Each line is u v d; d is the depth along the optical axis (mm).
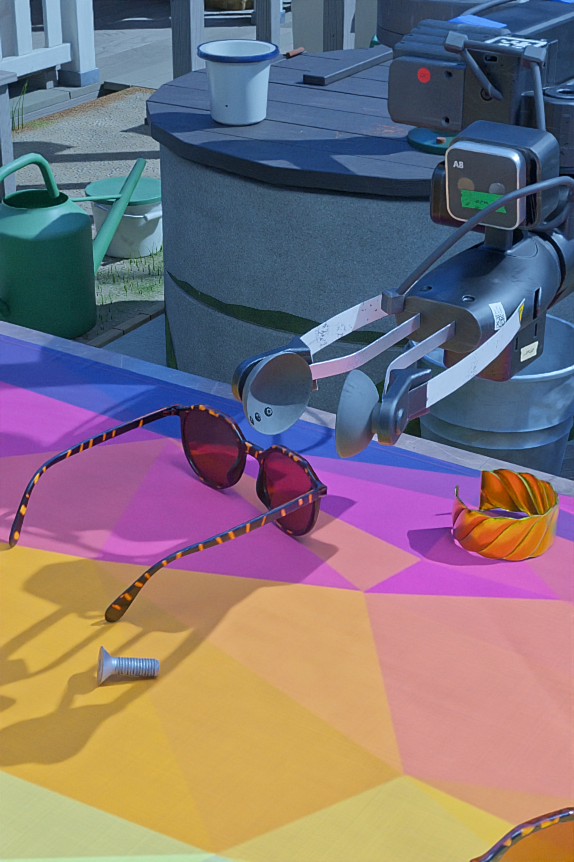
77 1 4998
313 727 720
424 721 725
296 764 695
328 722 723
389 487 941
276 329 2481
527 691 747
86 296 3089
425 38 859
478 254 787
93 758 697
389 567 854
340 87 2807
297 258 2404
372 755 701
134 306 3262
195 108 2660
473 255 787
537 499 899
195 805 668
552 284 795
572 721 725
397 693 745
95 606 815
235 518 904
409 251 2347
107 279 3414
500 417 2174
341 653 776
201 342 2627
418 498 928
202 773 688
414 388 669
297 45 4551
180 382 1086
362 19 4376
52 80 5096
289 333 2475
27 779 684
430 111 845
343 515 908
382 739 712
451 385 693
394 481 948
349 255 2368
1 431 1009
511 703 738
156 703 736
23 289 3016
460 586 836
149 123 2618
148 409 1042
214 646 781
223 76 2500
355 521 902
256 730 717
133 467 963
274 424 689
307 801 671
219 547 873
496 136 754
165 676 757
